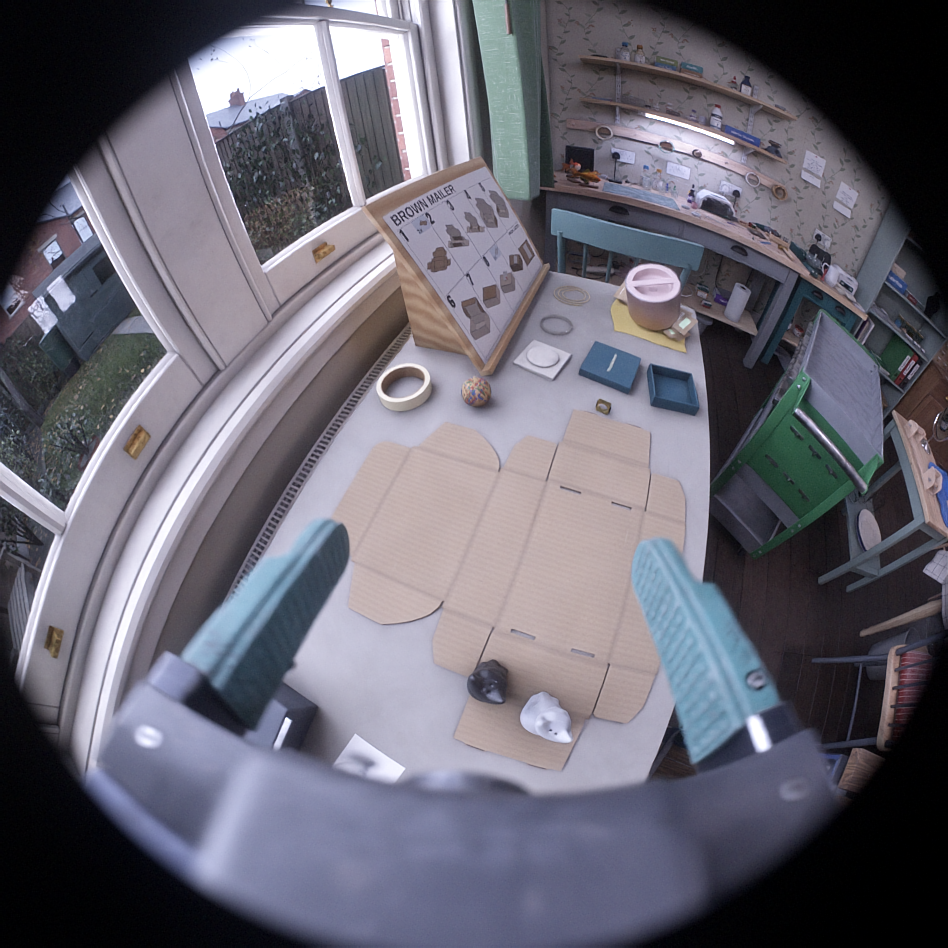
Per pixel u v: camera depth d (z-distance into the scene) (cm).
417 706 34.0
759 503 111.6
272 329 54.5
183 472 40.0
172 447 41.4
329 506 48.6
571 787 27.1
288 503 56.4
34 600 16.5
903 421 54.1
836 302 99.8
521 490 47.3
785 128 55.2
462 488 48.2
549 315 67.4
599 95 99.3
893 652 36.6
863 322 100.0
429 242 46.3
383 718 33.2
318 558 9.5
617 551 41.7
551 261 169.7
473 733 31.8
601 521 44.0
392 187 70.6
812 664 77.3
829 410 52.7
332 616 40.2
